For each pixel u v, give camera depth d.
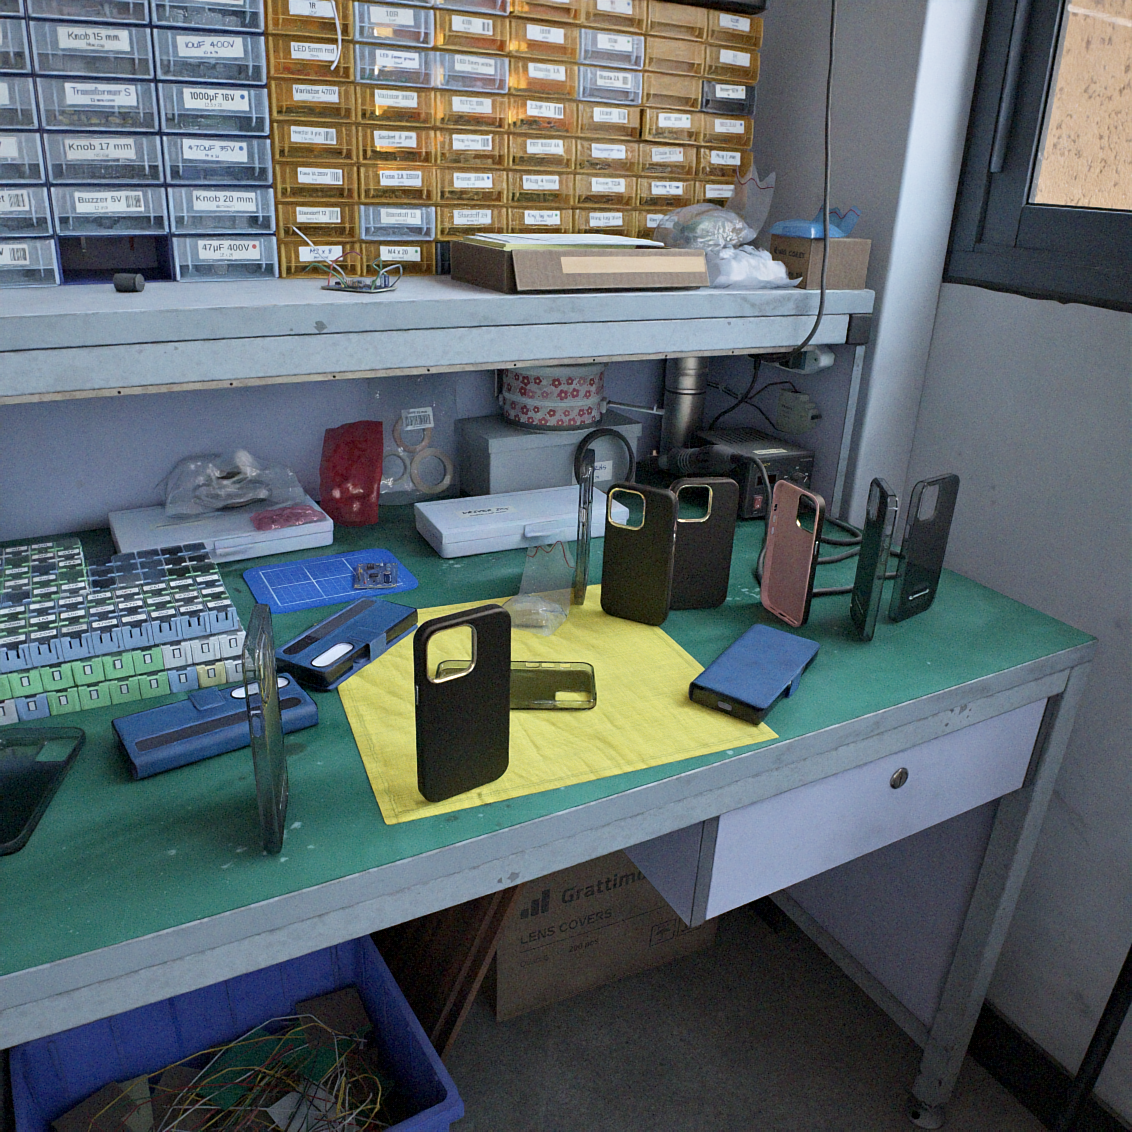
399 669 0.874
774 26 1.315
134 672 0.803
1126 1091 1.180
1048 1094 1.282
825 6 1.224
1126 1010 0.835
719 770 0.758
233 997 1.253
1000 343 1.197
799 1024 1.462
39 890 0.585
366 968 1.313
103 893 0.587
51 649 0.771
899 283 1.224
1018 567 1.226
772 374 1.381
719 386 1.485
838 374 1.261
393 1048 1.260
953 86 1.145
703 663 0.910
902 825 0.947
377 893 0.632
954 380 1.271
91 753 0.728
